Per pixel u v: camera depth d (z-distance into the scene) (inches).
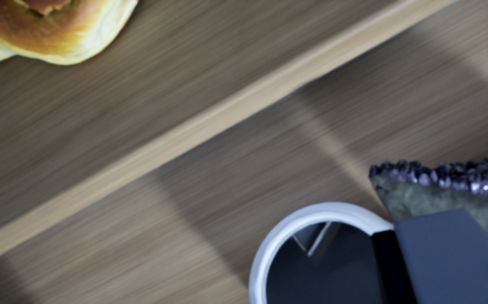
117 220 26.89
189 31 19.90
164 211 26.17
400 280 2.48
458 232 2.59
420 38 23.61
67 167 20.68
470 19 23.07
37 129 21.38
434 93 23.10
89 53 20.67
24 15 20.21
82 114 20.82
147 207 26.48
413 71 23.50
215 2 19.75
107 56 20.85
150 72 20.16
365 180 23.47
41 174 21.01
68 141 20.84
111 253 26.73
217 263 24.98
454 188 17.33
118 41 20.80
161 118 19.74
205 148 25.99
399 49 23.83
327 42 18.26
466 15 23.15
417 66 23.48
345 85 24.34
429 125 22.97
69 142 20.82
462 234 2.57
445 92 22.96
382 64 23.96
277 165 24.78
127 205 26.84
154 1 20.56
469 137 22.41
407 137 23.18
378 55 24.08
